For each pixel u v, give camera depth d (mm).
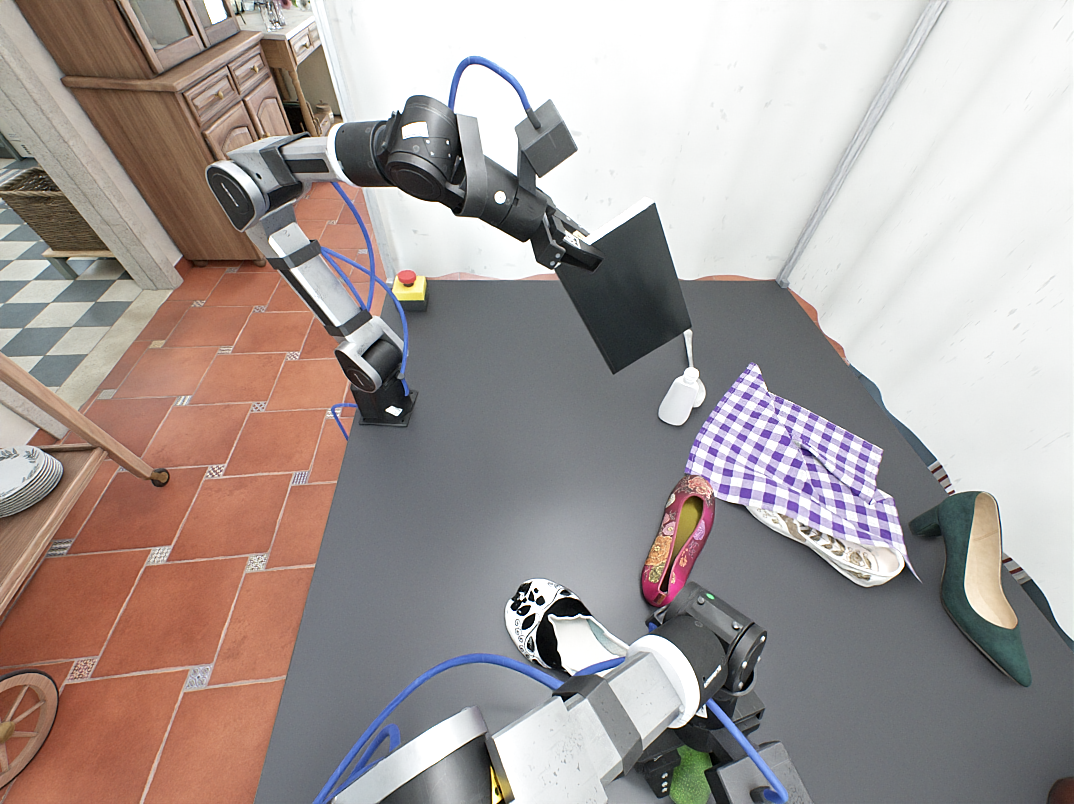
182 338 1995
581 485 712
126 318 2056
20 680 1001
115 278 2248
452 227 1000
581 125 856
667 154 901
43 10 1544
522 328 967
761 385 883
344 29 705
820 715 525
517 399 826
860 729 518
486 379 855
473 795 199
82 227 2051
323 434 1703
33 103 1581
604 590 603
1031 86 632
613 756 235
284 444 1660
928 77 780
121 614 1243
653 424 810
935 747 512
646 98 831
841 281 1007
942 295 777
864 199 932
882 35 783
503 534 646
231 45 2177
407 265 1054
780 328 1040
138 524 1416
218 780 1030
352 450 723
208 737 1080
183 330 2031
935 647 586
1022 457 657
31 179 2045
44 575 1295
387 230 981
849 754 501
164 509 1456
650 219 500
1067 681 570
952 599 608
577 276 521
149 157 1918
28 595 1257
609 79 791
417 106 377
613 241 504
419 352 891
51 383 1769
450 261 1064
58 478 1201
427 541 630
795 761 493
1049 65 611
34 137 1653
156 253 2100
